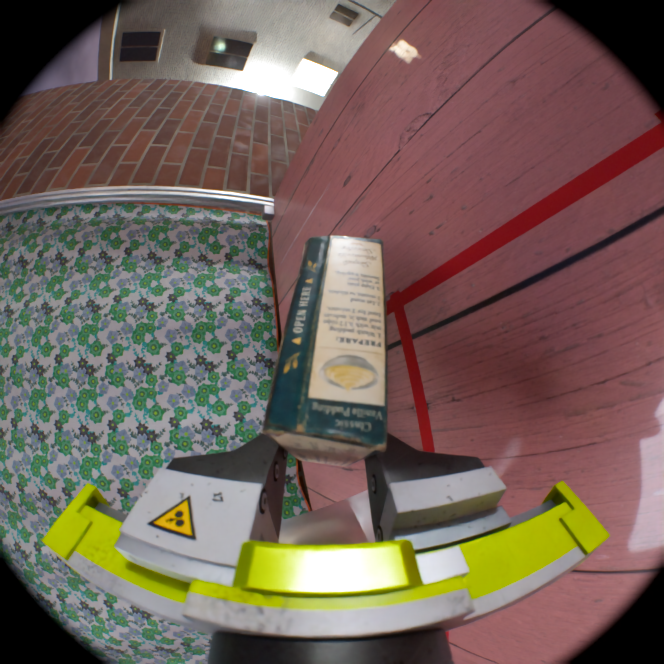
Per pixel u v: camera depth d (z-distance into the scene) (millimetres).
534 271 113
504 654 61
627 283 64
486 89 104
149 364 369
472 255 149
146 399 351
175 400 379
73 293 311
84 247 334
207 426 384
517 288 124
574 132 66
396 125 194
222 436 390
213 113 683
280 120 869
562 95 60
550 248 102
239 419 418
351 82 253
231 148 667
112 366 327
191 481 59
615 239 66
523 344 122
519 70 75
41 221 269
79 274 327
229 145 667
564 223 91
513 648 59
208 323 443
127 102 478
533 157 96
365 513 130
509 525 52
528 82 75
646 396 55
